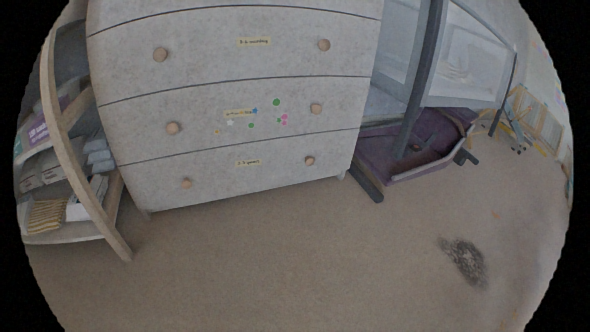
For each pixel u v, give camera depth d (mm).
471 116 984
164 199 659
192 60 460
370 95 1240
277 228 747
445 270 621
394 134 1268
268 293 565
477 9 1055
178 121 536
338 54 587
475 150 1331
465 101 715
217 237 696
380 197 848
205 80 503
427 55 508
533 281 472
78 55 532
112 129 464
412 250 693
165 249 631
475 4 1020
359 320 510
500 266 597
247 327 481
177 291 530
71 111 337
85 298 409
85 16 300
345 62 611
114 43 348
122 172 544
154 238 655
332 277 616
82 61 560
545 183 1101
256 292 564
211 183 696
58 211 444
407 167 1010
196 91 510
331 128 744
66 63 511
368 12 529
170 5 359
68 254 502
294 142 723
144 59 408
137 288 505
